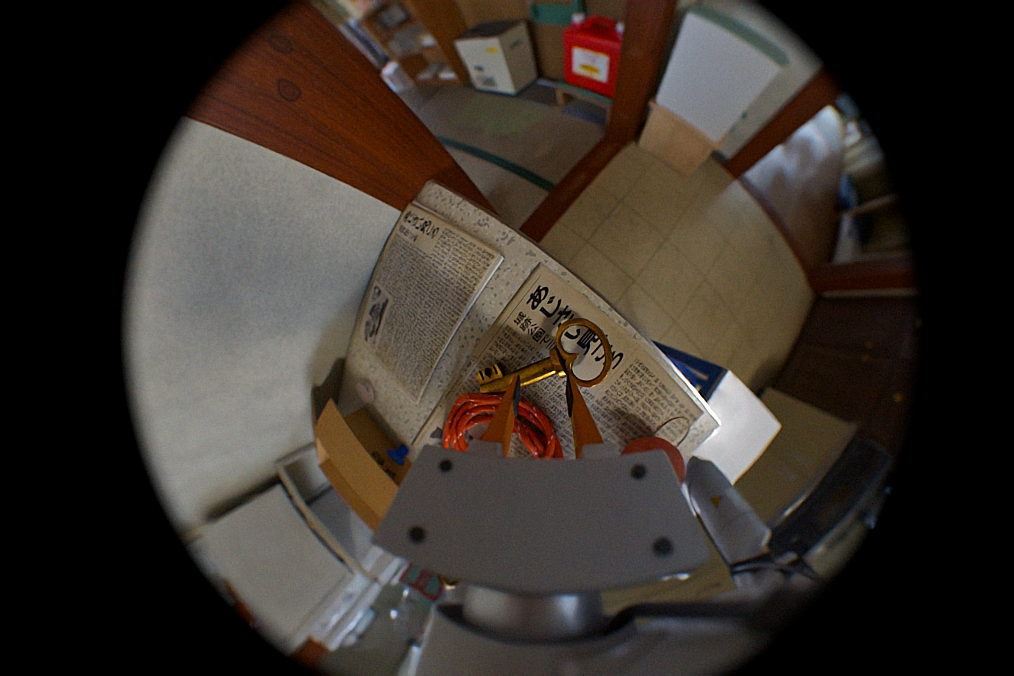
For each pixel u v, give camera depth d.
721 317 0.685
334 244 0.181
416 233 0.234
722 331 0.689
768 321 0.588
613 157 0.721
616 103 0.467
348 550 0.345
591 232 0.810
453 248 0.222
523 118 0.791
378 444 0.284
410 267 0.241
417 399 0.265
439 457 0.071
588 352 0.203
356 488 0.187
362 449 0.200
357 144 0.114
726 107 0.201
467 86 0.815
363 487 0.188
